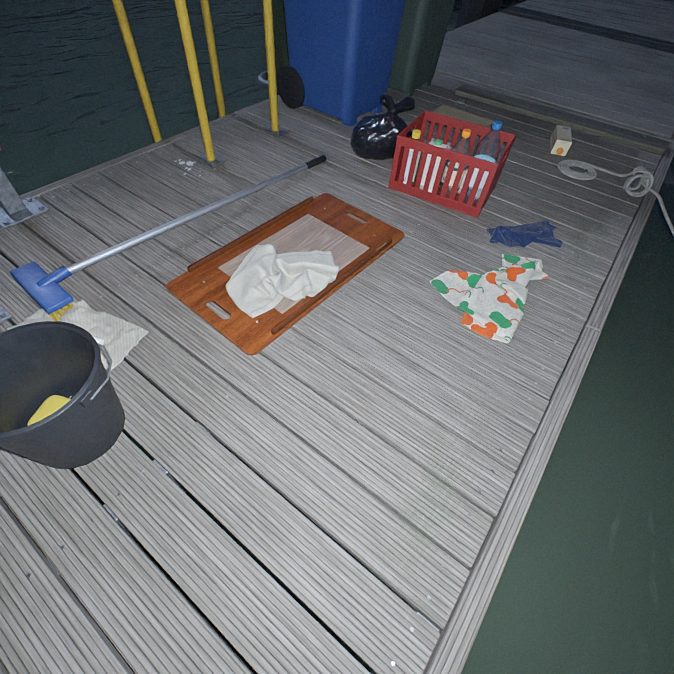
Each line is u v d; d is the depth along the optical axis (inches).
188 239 53.90
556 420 38.86
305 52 73.77
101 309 44.97
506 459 36.03
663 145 79.19
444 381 41.59
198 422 37.62
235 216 57.90
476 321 46.45
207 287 46.22
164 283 48.33
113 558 29.36
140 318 44.42
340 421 37.54
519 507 33.30
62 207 57.02
